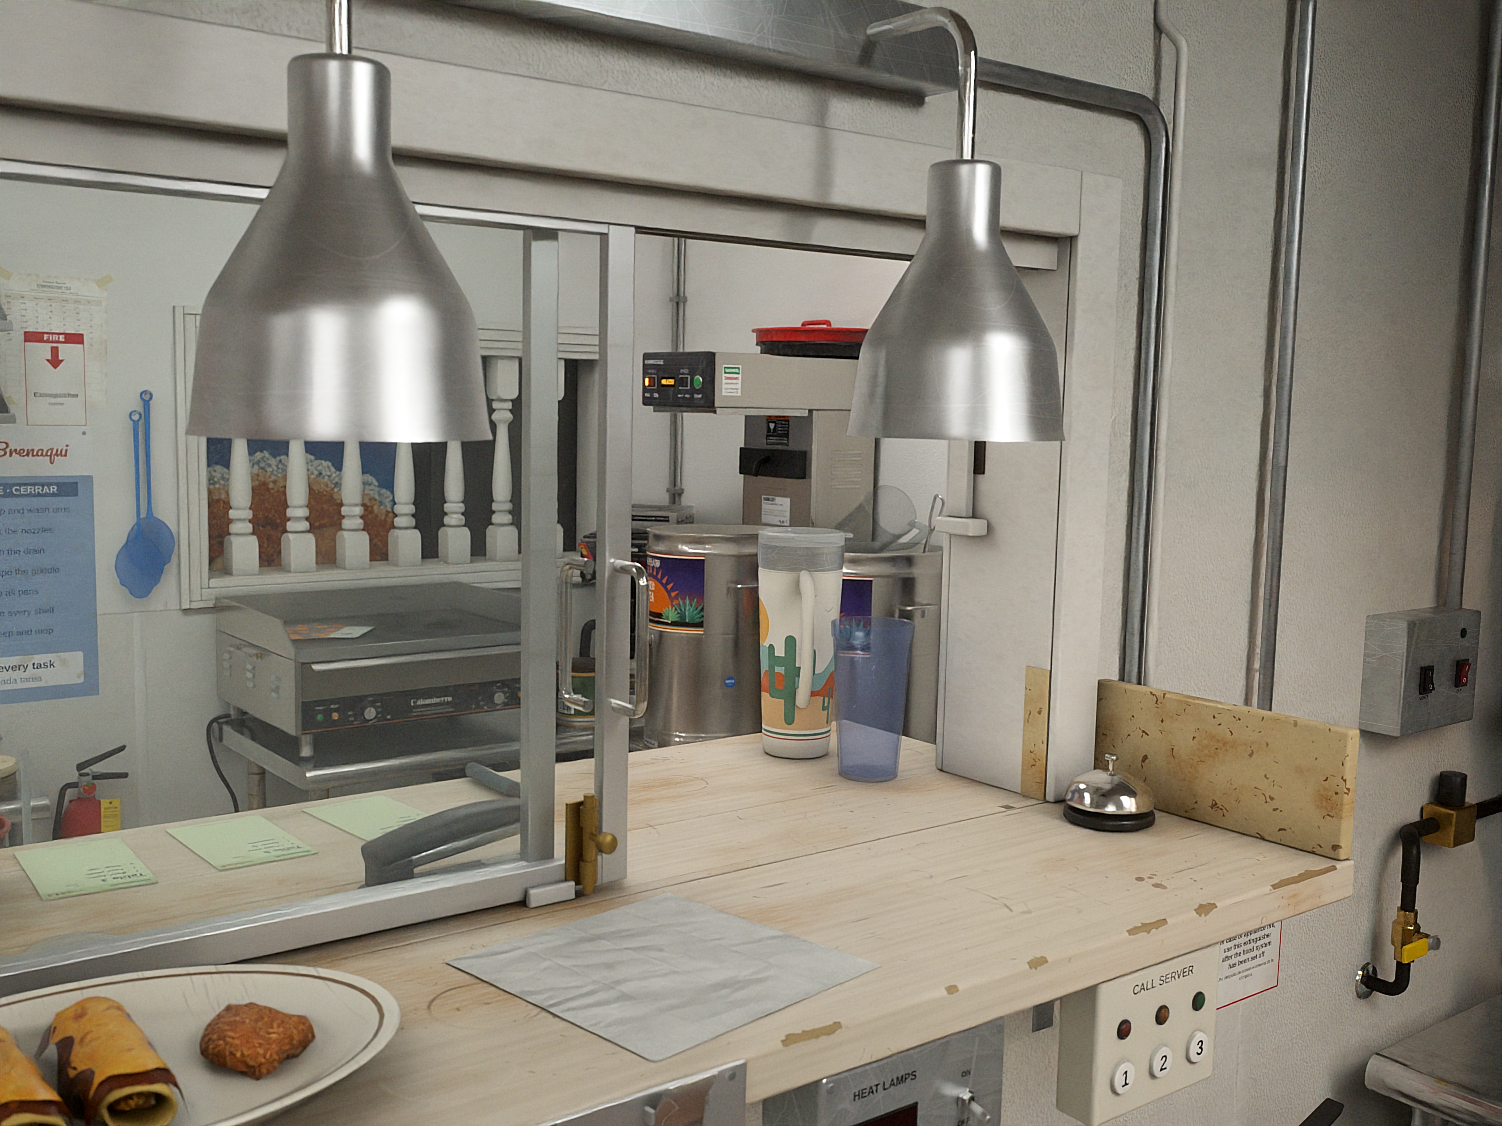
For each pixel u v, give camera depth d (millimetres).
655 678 3353
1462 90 1795
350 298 750
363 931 1047
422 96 977
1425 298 1792
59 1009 870
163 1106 760
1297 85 1549
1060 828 1366
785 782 1508
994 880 1213
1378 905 1876
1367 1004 1885
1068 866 1254
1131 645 1487
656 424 4180
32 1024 857
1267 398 1613
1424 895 1947
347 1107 805
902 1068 972
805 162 1178
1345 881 1283
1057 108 1363
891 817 1390
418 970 998
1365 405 1735
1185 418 1528
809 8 1124
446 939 1055
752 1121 1263
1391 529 1800
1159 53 1443
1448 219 1806
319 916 1026
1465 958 2037
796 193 1176
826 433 3416
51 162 869
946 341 1042
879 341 1075
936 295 1059
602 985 974
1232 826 1367
